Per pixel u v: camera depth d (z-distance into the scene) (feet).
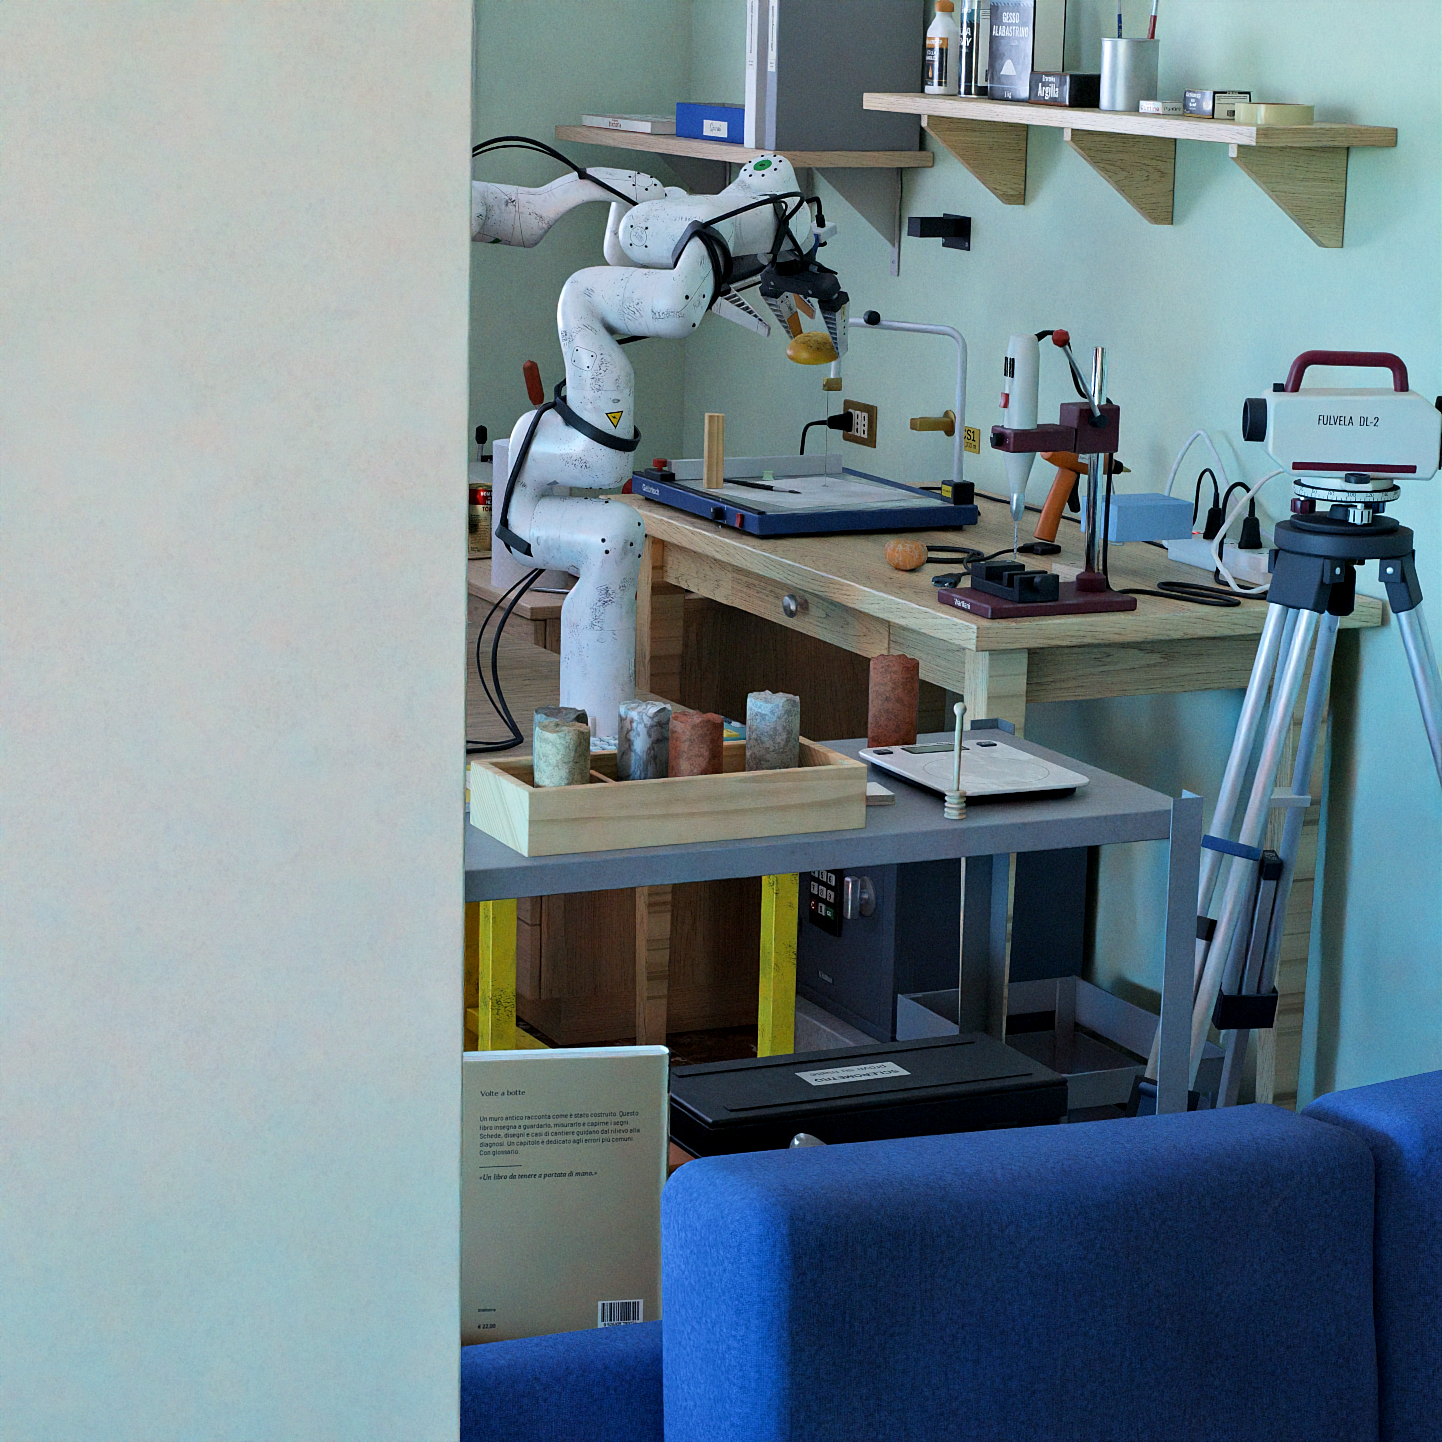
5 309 5.973
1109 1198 8.622
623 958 19.350
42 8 5.904
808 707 19.535
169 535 6.167
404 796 6.442
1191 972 11.654
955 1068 12.201
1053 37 17.598
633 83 21.989
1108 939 18.337
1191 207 17.210
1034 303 18.594
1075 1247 8.572
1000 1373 8.525
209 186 6.080
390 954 6.489
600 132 21.045
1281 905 14.494
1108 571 16.535
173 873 6.286
